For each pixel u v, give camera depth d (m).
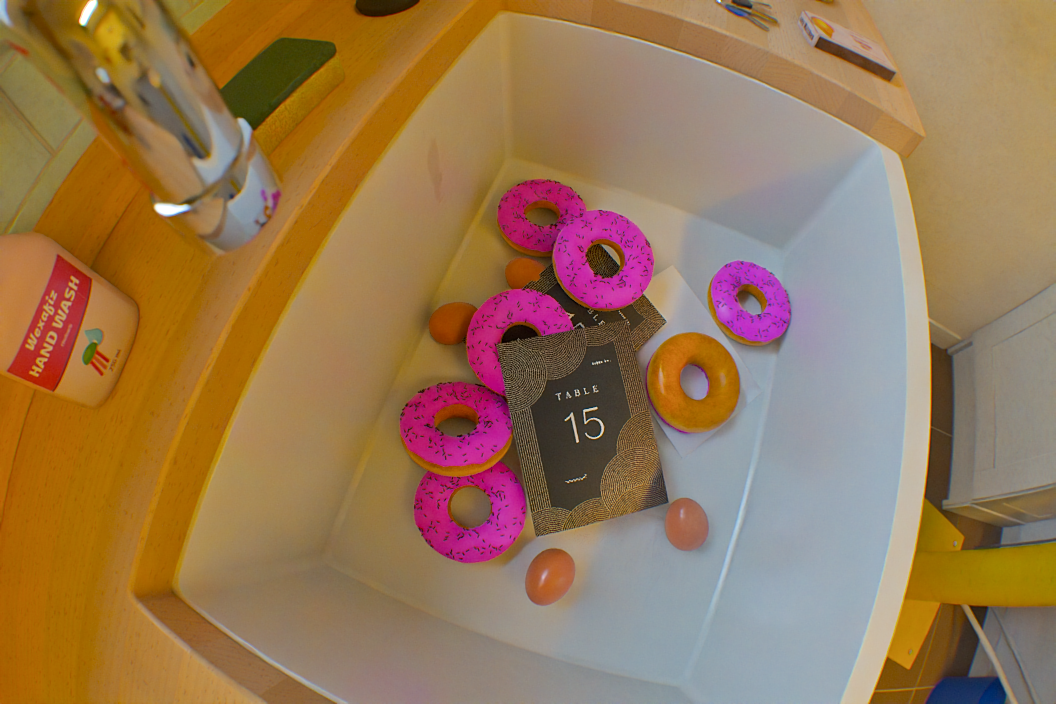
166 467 0.172
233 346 0.206
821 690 0.178
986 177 0.589
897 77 0.307
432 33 0.285
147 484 0.168
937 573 0.715
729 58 0.321
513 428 0.389
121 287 0.208
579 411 0.395
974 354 0.979
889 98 0.287
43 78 0.121
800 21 0.313
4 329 0.104
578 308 0.451
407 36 0.284
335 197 0.253
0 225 0.131
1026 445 0.653
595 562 0.391
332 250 0.268
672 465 0.423
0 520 0.143
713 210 0.506
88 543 0.152
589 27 0.348
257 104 0.216
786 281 0.486
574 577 0.361
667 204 0.530
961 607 0.814
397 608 0.347
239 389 0.220
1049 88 0.301
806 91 0.311
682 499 0.377
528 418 0.391
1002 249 0.698
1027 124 0.407
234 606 0.206
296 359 0.267
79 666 0.121
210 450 0.205
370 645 0.250
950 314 1.016
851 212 0.356
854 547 0.222
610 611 0.373
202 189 0.060
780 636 0.251
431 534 0.369
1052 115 0.336
